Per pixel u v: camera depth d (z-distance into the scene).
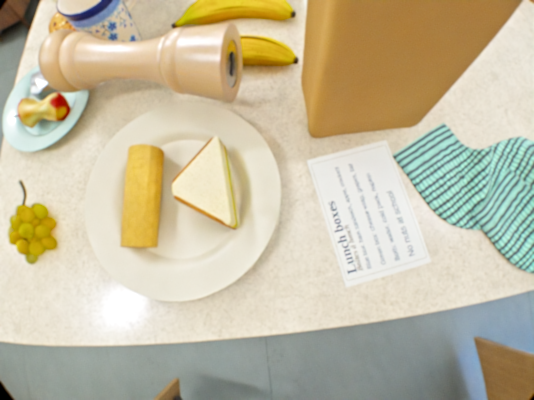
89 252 0.321
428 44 0.193
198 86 0.280
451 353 1.076
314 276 0.303
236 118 0.329
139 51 0.283
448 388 1.042
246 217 0.305
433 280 0.295
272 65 0.369
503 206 0.303
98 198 0.316
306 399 1.066
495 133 0.332
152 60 0.279
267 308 0.297
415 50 0.199
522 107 0.340
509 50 0.362
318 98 0.258
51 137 0.342
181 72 0.272
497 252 0.298
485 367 0.935
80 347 1.149
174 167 0.334
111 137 0.356
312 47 0.255
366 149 0.334
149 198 0.294
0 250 0.327
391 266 0.300
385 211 0.315
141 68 0.289
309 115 0.320
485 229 0.299
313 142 0.340
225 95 0.285
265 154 0.317
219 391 1.088
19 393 1.093
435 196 0.313
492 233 0.298
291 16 0.367
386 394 1.054
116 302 0.306
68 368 1.127
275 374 1.096
